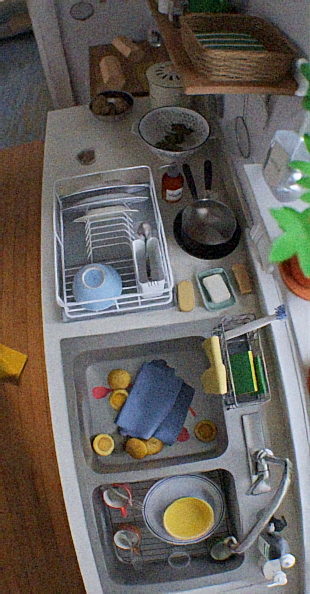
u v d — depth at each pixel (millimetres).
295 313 520
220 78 544
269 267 912
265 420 906
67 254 1092
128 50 1493
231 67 518
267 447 876
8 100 2745
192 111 1181
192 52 544
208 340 891
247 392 873
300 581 689
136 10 1479
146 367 1120
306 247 387
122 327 1014
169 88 1139
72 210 1056
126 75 1511
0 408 1777
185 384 1121
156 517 923
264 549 687
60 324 1017
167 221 1141
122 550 914
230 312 1028
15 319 1972
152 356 1169
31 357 1890
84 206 1071
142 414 1074
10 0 2531
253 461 852
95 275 974
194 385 1132
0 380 1837
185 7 574
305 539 671
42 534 1502
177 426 1077
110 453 1049
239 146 988
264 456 770
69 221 1140
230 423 906
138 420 1067
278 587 693
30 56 3065
